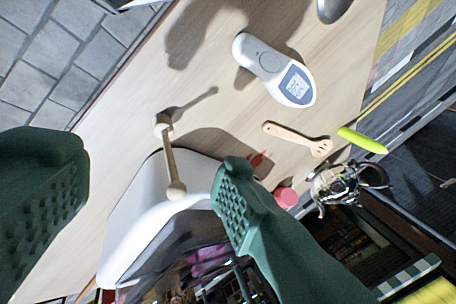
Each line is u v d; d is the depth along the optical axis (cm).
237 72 16.3
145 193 13.9
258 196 5.9
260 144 26.8
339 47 20.8
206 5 11.6
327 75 23.3
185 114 16.6
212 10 12.0
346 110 33.8
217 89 16.4
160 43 11.8
